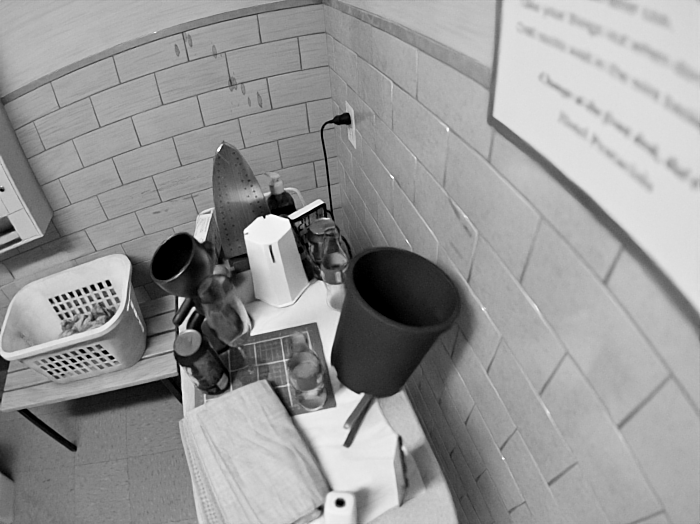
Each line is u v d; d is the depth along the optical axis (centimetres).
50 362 99.9
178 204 119.5
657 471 25.3
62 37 72.0
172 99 96.7
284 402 62.7
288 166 124.3
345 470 54.5
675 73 17.0
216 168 68.9
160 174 110.4
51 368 102.7
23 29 65.0
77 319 117.8
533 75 30.7
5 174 77.5
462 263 59.0
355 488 52.4
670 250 21.7
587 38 23.0
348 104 96.5
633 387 28.4
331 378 65.9
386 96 70.0
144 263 129.4
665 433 24.5
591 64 23.7
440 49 45.6
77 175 99.1
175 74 92.3
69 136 90.4
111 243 119.1
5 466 124.1
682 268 20.9
